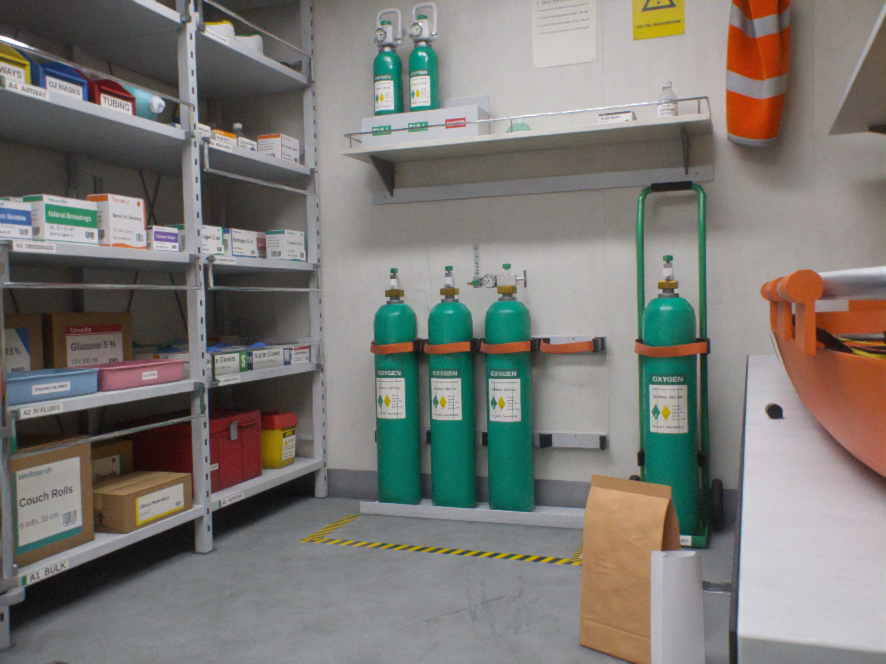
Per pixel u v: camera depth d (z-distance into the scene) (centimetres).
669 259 242.2
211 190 319.5
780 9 241.6
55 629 186.4
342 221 304.8
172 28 236.5
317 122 306.6
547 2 275.3
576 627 179.6
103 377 209.7
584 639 169.2
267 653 170.2
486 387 273.4
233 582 214.7
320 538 253.0
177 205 300.5
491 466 271.6
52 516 194.0
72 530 199.6
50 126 213.0
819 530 63.9
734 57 246.3
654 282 267.4
